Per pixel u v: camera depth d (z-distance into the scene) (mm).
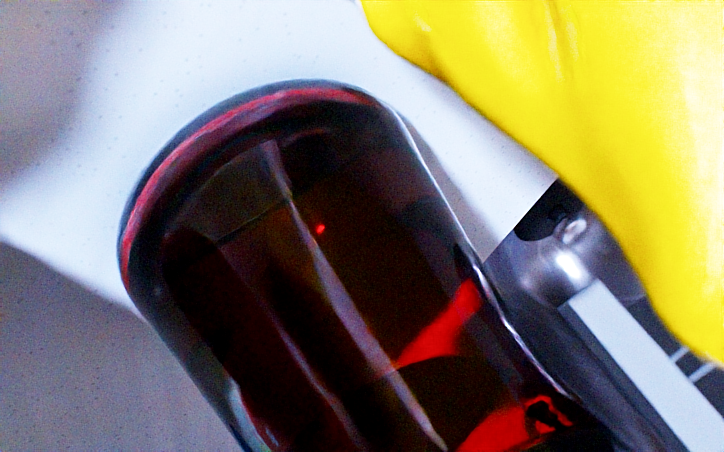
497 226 237
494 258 594
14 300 175
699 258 62
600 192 74
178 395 220
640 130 63
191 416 228
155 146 167
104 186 167
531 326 594
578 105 70
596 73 65
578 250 618
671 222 63
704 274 63
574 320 131
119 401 211
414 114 194
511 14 74
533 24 73
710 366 121
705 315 65
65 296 181
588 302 131
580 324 130
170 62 156
